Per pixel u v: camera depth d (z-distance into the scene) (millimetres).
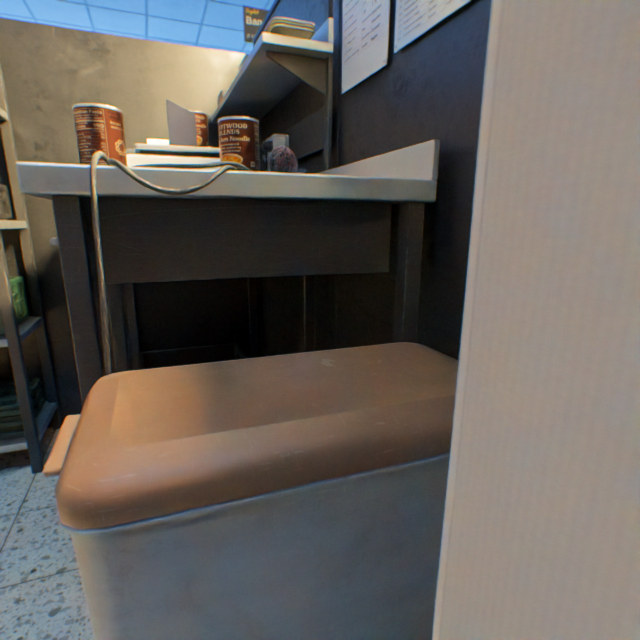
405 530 443
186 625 378
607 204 171
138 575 347
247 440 372
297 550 399
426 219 769
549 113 192
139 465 336
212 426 388
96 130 700
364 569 437
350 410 422
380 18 831
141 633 364
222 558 372
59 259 1676
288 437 380
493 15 216
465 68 643
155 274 611
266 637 416
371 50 872
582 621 200
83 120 696
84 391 587
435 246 752
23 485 1406
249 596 394
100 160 712
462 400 266
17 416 1454
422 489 434
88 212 563
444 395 459
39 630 909
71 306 556
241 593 390
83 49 1543
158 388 476
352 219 696
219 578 376
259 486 358
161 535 344
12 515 1263
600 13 168
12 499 1335
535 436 215
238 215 631
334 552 416
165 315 1870
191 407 427
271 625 414
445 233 723
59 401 1803
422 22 713
